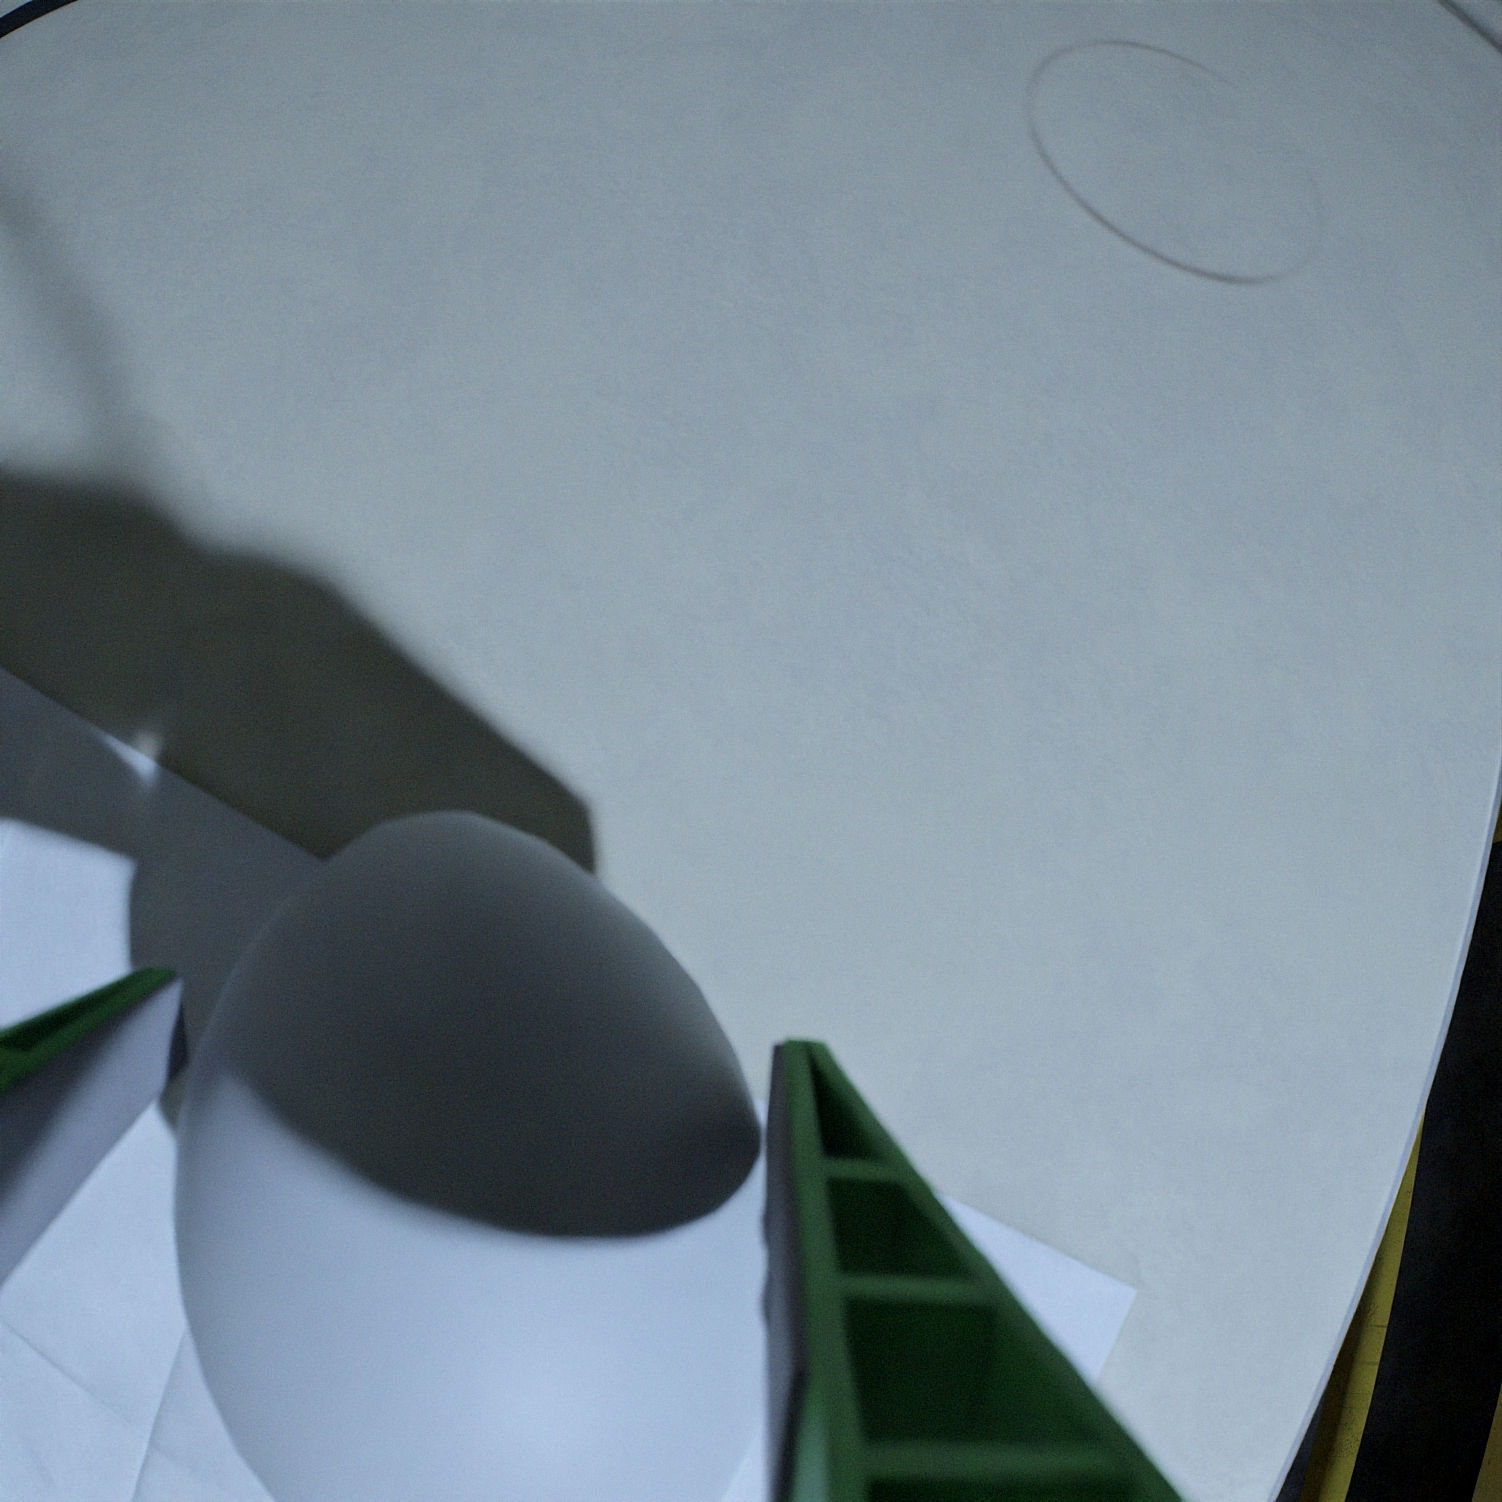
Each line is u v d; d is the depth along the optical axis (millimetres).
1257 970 154
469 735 147
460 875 97
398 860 98
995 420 157
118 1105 89
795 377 155
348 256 151
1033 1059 150
